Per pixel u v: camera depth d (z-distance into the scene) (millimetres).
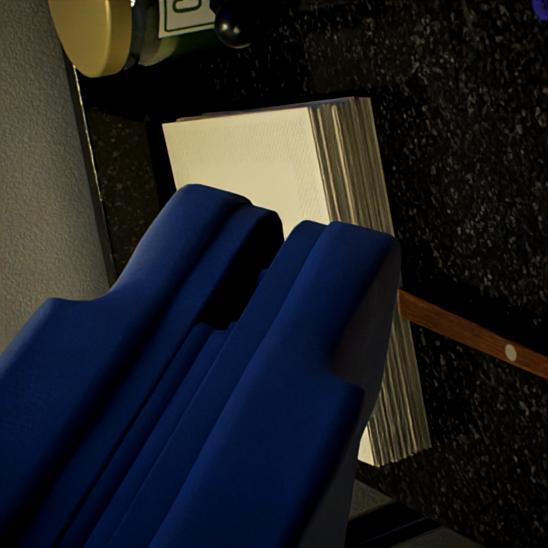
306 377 110
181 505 98
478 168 483
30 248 675
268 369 110
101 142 665
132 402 107
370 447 552
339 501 109
